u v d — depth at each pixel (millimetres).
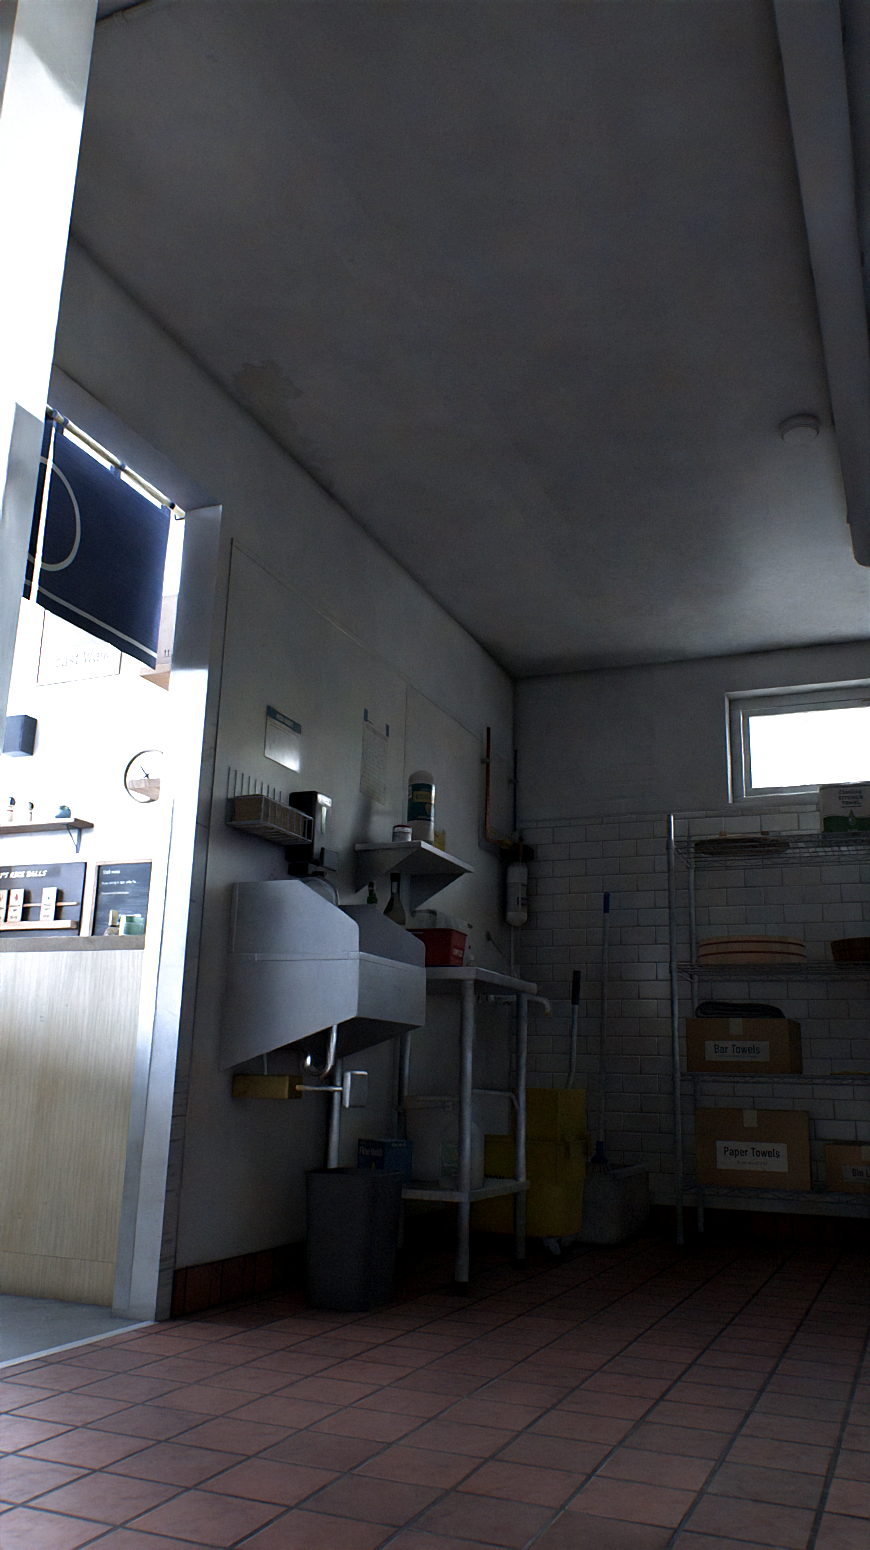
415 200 2539
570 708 5363
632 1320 2851
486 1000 4722
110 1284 2848
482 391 3231
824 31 2007
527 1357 2429
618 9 2076
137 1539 1416
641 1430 1931
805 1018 4634
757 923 4797
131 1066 2980
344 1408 2010
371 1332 2627
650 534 4033
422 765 4381
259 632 3331
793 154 2385
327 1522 1489
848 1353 2555
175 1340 2490
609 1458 1780
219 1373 2223
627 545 4120
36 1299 2896
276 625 3425
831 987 4624
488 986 3579
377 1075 3830
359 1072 2942
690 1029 4415
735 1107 4651
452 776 4662
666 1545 1446
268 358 3111
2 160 1265
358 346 3049
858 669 4899
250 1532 1449
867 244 2631
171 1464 1694
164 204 2572
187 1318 2721
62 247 1348
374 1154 3475
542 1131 3856
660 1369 2358
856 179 2445
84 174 2493
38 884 6298
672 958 4429
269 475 3461
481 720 5044
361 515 3958
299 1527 1469
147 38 2162
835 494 3729
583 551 4176
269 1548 1401
